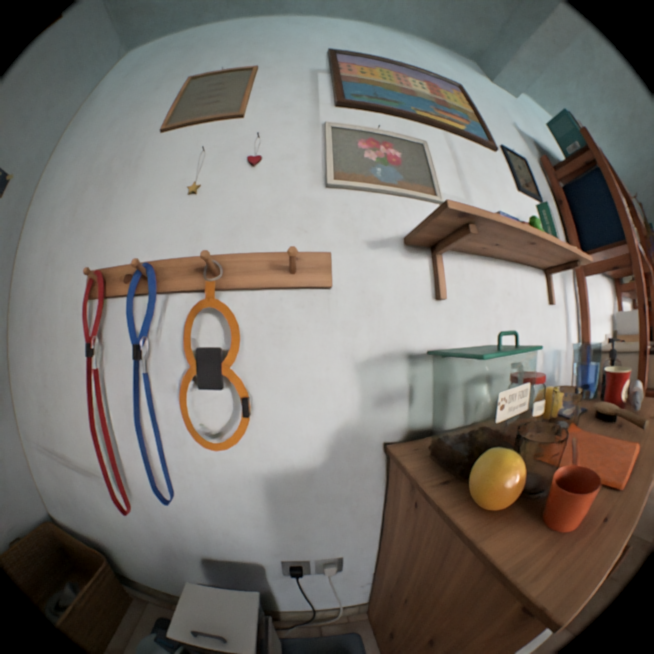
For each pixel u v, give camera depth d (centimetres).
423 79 52.8
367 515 42.6
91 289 36.5
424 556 22.9
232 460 40.3
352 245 45.6
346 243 45.5
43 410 33.0
